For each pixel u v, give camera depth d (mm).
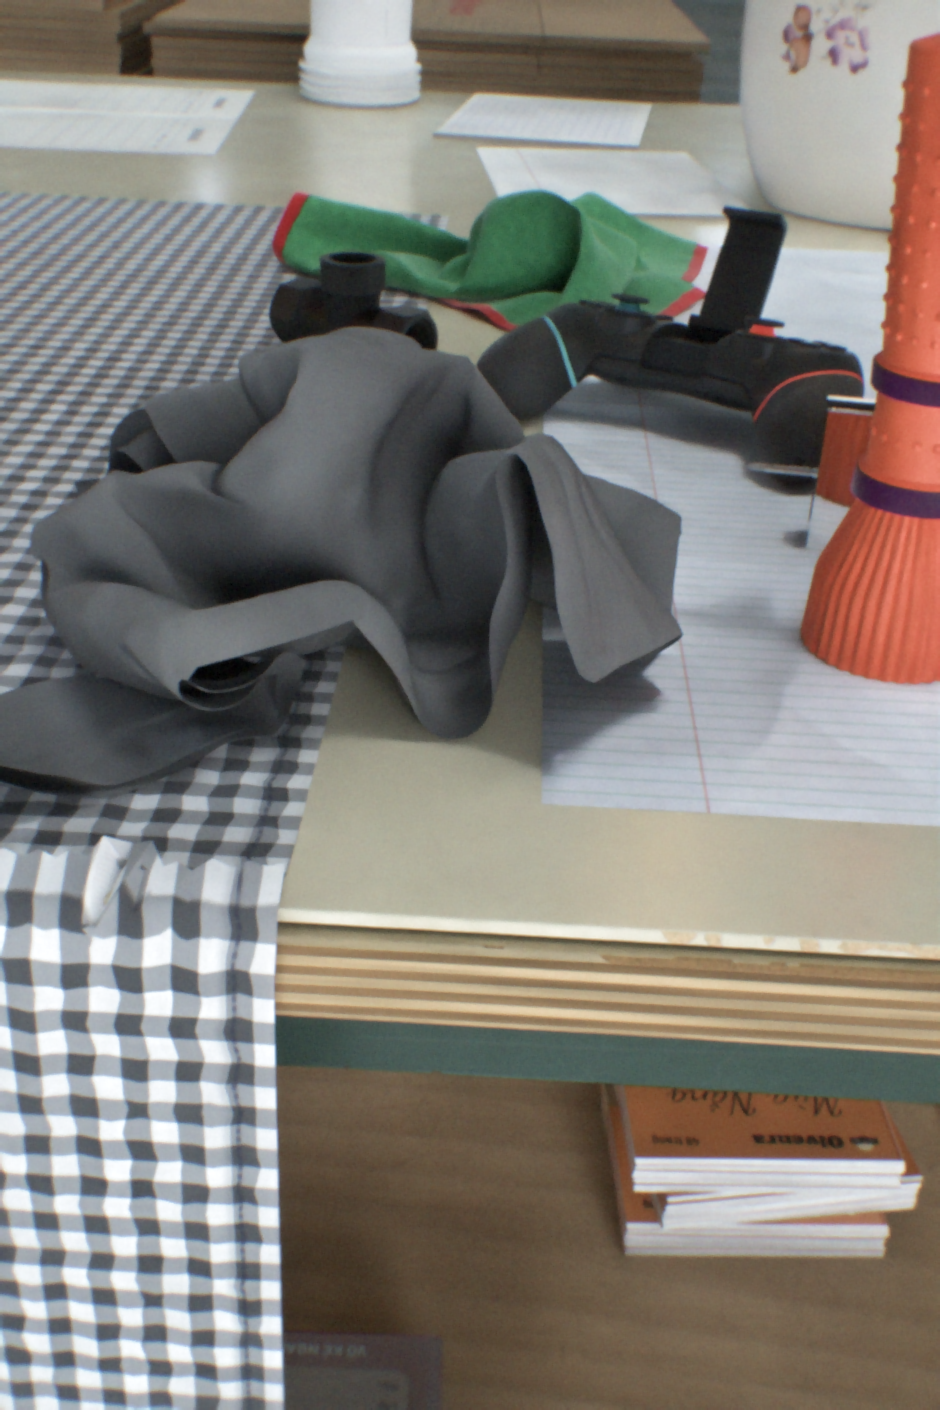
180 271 872
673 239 953
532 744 432
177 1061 373
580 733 438
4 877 363
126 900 358
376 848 385
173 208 1013
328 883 371
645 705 454
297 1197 1049
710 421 682
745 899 372
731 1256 1020
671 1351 954
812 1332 970
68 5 1704
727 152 1289
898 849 394
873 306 867
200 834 385
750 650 488
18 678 452
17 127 1254
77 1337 421
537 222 821
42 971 362
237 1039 369
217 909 359
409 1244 1018
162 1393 429
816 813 406
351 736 432
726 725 445
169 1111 380
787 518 586
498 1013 369
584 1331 964
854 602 467
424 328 719
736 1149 985
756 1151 984
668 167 1200
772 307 857
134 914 358
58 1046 372
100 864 361
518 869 379
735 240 694
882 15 969
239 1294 409
